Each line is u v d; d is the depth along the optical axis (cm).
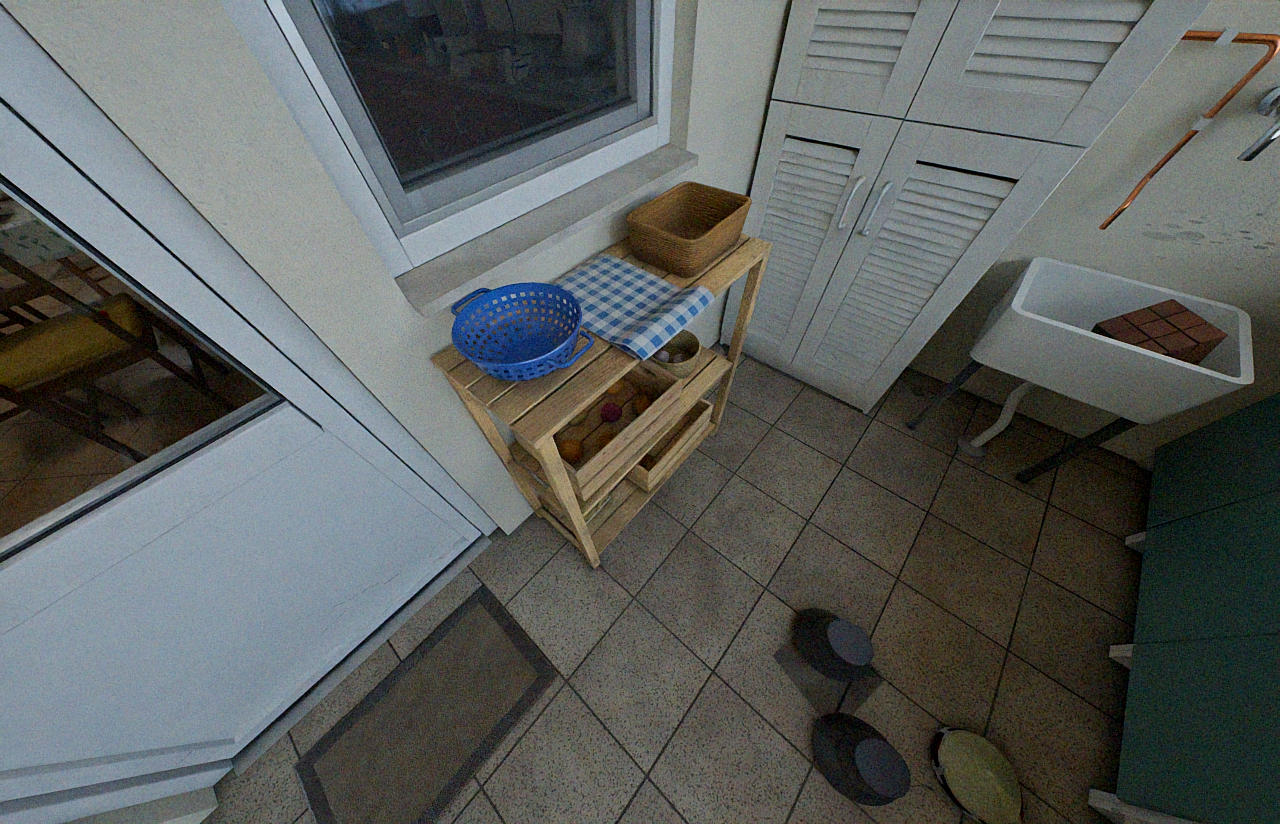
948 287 105.4
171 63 34.1
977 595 111.9
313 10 42.0
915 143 91.2
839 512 129.2
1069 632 105.2
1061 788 87.2
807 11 89.0
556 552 126.0
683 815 87.6
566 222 74.0
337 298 53.8
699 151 96.9
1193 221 95.6
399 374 67.3
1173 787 73.5
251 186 41.8
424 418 76.6
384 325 60.7
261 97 39.0
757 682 102.0
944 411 152.2
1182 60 83.5
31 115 33.2
